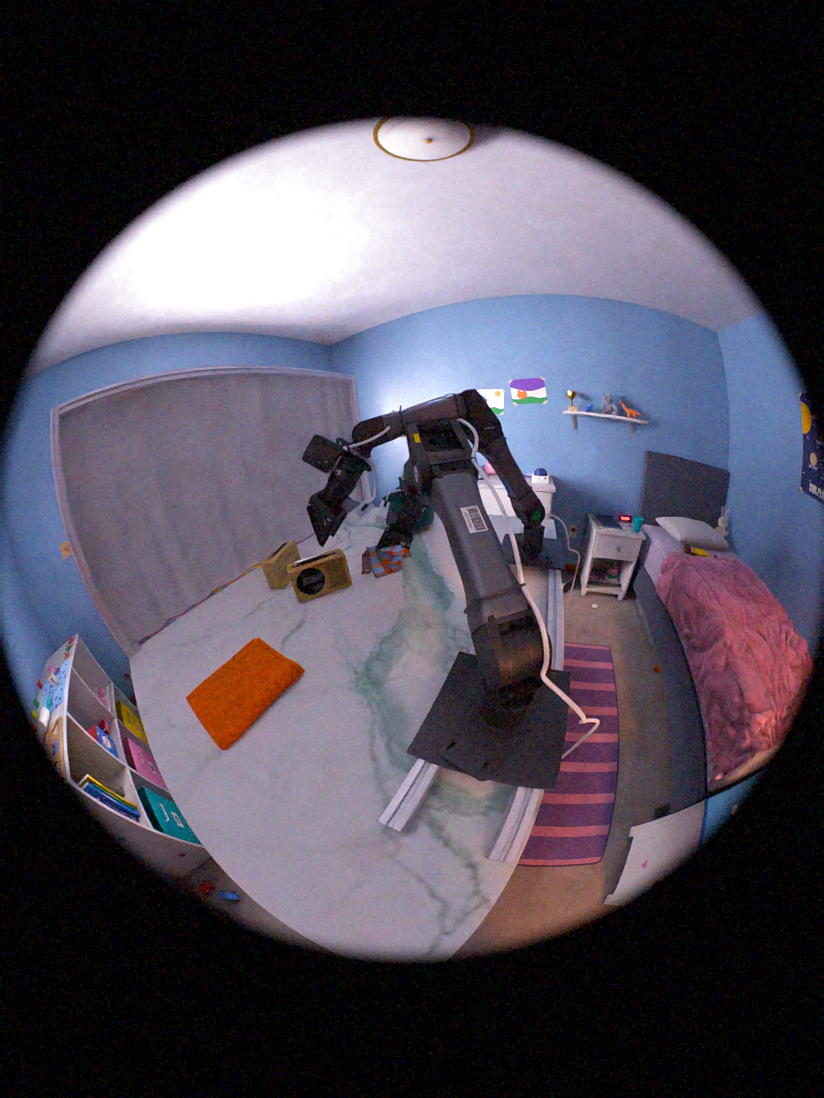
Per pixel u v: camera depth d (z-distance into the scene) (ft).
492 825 0.444
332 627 1.648
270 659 1.290
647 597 3.688
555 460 5.522
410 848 0.389
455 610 1.711
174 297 1.369
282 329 4.741
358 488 4.342
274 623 1.697
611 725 2.259
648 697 2.344
